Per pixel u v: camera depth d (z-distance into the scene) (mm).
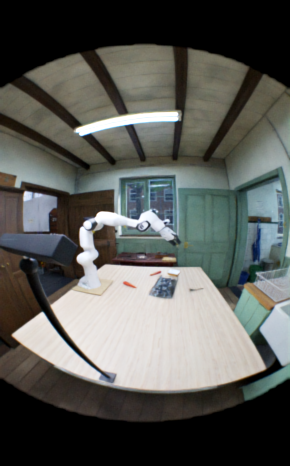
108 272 1397
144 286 1075
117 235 2440
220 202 1798
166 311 702
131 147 1765
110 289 1006
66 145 1404
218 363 221
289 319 241
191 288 991
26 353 358
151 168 2168
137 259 1949
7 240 115
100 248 2247
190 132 1253
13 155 847
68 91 343
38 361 333
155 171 2165
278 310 354
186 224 1963
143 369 251
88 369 214
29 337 290
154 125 1158
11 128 458
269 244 1960
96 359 288
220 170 1961
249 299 673
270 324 353
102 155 1807
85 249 1011
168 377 195
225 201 1778
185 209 1924
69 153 1630
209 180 2032
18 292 770
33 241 102
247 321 581
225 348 304
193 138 1401
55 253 89
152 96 604
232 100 427
